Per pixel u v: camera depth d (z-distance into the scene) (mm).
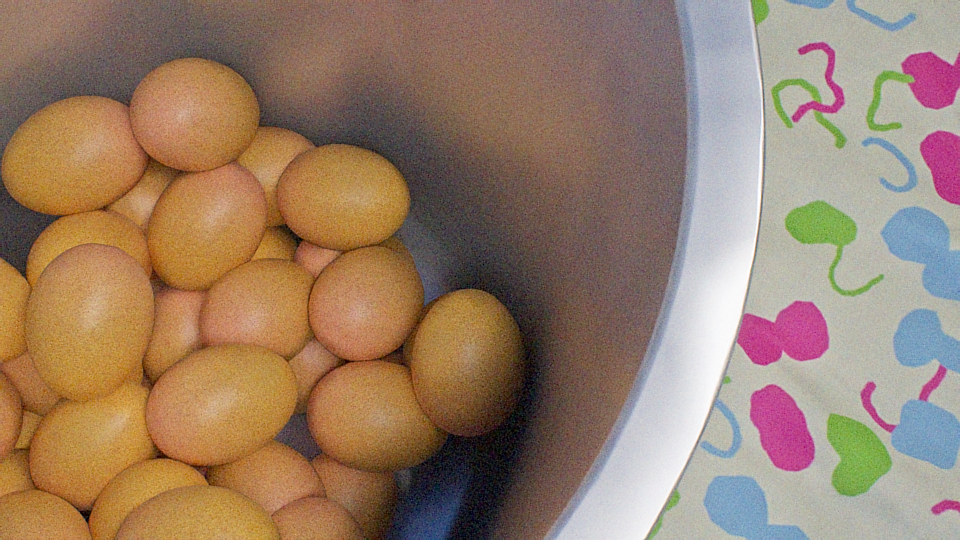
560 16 352
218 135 486
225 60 521
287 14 484
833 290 601
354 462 494
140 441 477
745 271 251
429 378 467
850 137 625
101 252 460
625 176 323
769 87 633
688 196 256
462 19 419
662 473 239
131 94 534
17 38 476
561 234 417
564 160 393
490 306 468
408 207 519
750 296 600
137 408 478
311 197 509
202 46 512
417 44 458
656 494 237
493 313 467
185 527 415
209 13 491
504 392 468
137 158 500
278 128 553
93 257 457
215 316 497
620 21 310
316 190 508
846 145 623
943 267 603
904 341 596
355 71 504
